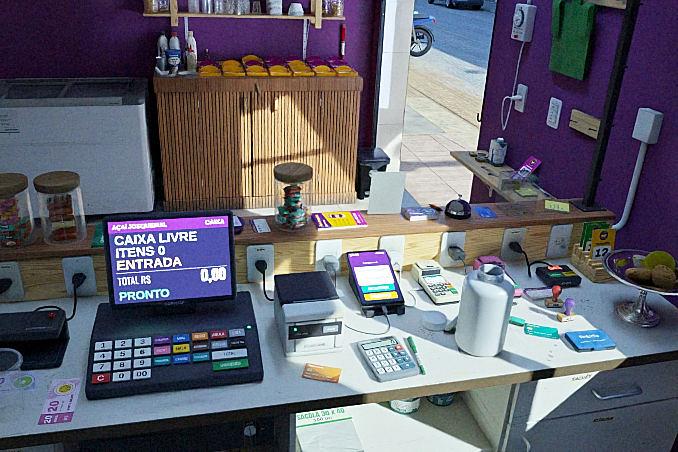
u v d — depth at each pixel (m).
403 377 1.365
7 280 1.529
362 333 1.525
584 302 1.713
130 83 4.087
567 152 2.377
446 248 1.831
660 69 1.872
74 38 4.255
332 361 1.415
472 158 2.908
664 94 1.862
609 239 1.848
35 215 4.031
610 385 1.537
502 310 1.394
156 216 1.377
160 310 1.424
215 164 4.318
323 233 1.710
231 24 4.474
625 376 1.536
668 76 1.841
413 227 1.776
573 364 1.443
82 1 4.169
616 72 1.797
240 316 1.447
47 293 1.591
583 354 1.482
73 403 1.241
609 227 1.962
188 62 4.239
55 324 1.352
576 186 2.333
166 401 1.263
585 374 1.494
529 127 2.636
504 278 1.422
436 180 5.282
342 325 1.406
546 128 2.509
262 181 4.442
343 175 4.600
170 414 1.228
